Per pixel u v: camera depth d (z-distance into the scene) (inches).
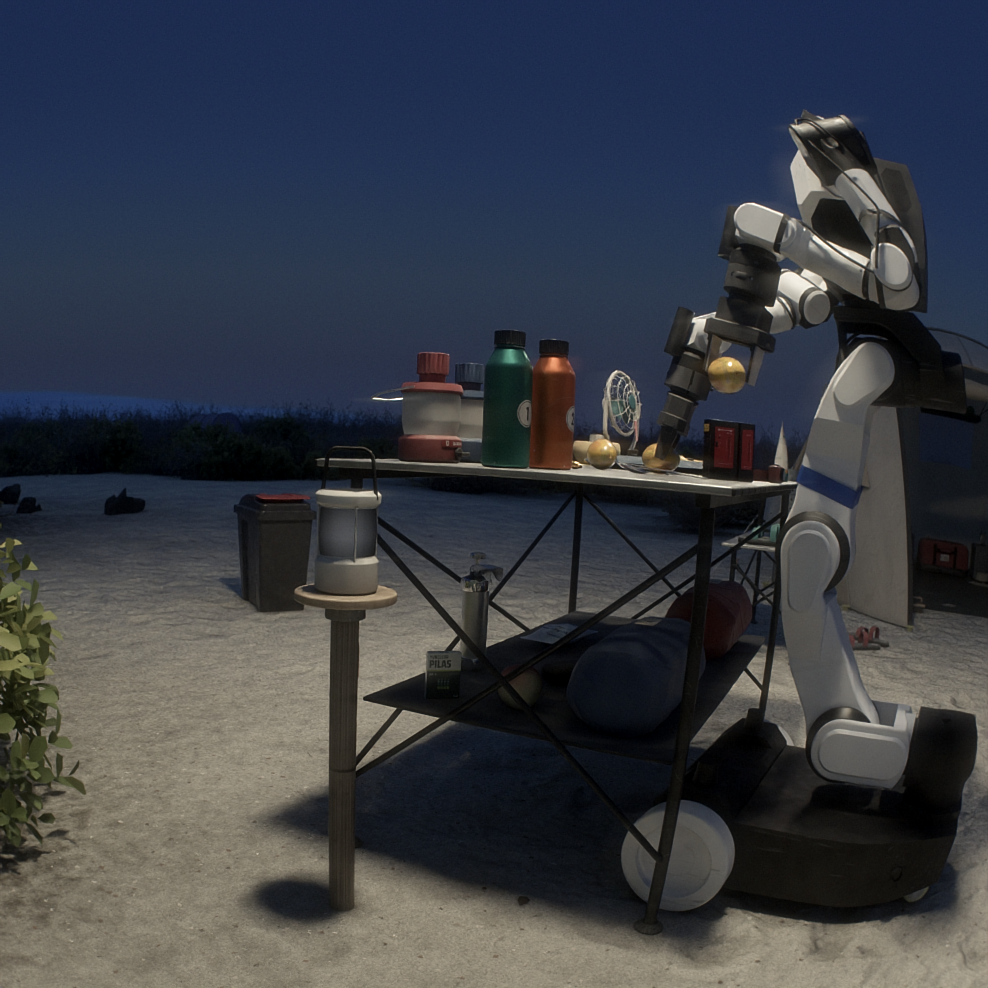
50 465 561.35
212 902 50.02
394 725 88.20
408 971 43.90
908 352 45.22
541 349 51.65
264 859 56.87
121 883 50.70
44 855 52.50
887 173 42.94
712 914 49.32
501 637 131.66
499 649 74.22
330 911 50.14
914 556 275.43
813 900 45.94
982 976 30.61
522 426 48.68
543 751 81.74
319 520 46.66
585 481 45.49
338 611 46.94
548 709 57.28
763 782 56.06
